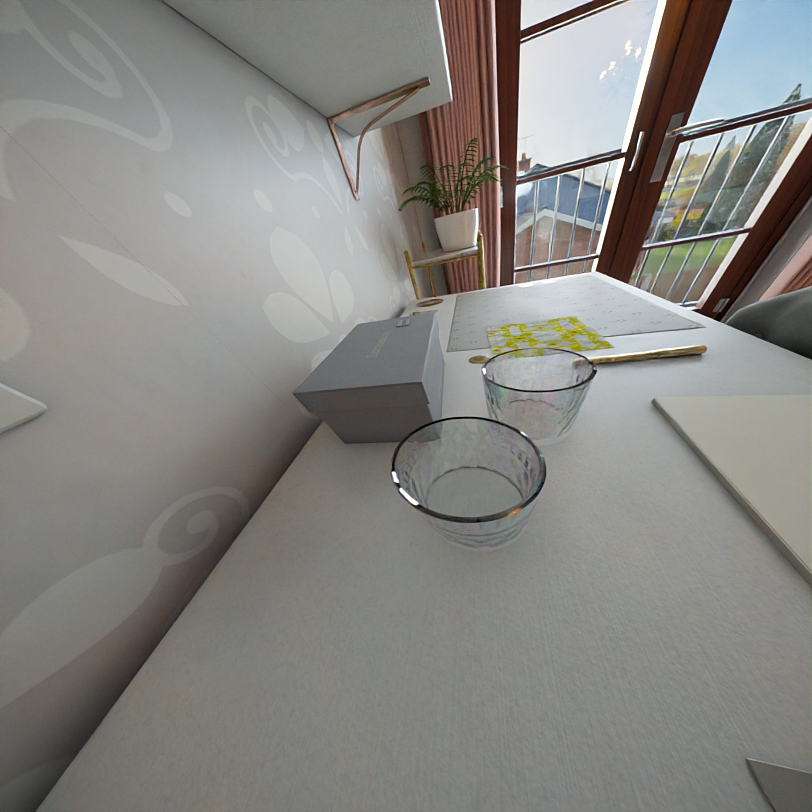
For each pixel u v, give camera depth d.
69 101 0.160
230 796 0.109
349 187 0.528
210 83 0.252
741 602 0.128
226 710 0.131
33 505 0.136
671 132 0.912
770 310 0.316
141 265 0.188
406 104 0.478
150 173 0.198
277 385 0.302
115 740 0.130
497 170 0.934
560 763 0.101
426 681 0.126
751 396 0.228
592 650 0.124
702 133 0.919
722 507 0.164
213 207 0.244
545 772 0.100
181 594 0.195
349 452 0.279
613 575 0.146
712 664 0.114
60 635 0.141
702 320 0.368
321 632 0.151
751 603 0.127
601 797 0.094
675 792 0.092
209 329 0.232
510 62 0.859
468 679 0.124
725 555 0.144
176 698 0.139
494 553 0.168
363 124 0.517
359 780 0.106
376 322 0.365
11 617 0.127
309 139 0.405
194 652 0.155
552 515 0.181
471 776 0.102
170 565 0.190
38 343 0.141
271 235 0.312
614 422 0.241
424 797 0.100
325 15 0.262
